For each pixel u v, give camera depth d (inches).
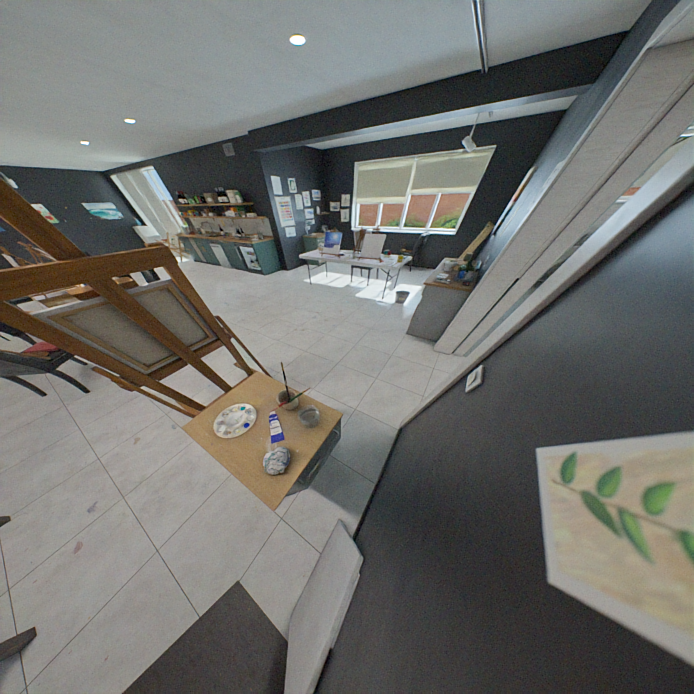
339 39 48.55
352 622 19.54
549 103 87.01
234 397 35.05
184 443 54.23
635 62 26.48
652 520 5.29
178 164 155.88
